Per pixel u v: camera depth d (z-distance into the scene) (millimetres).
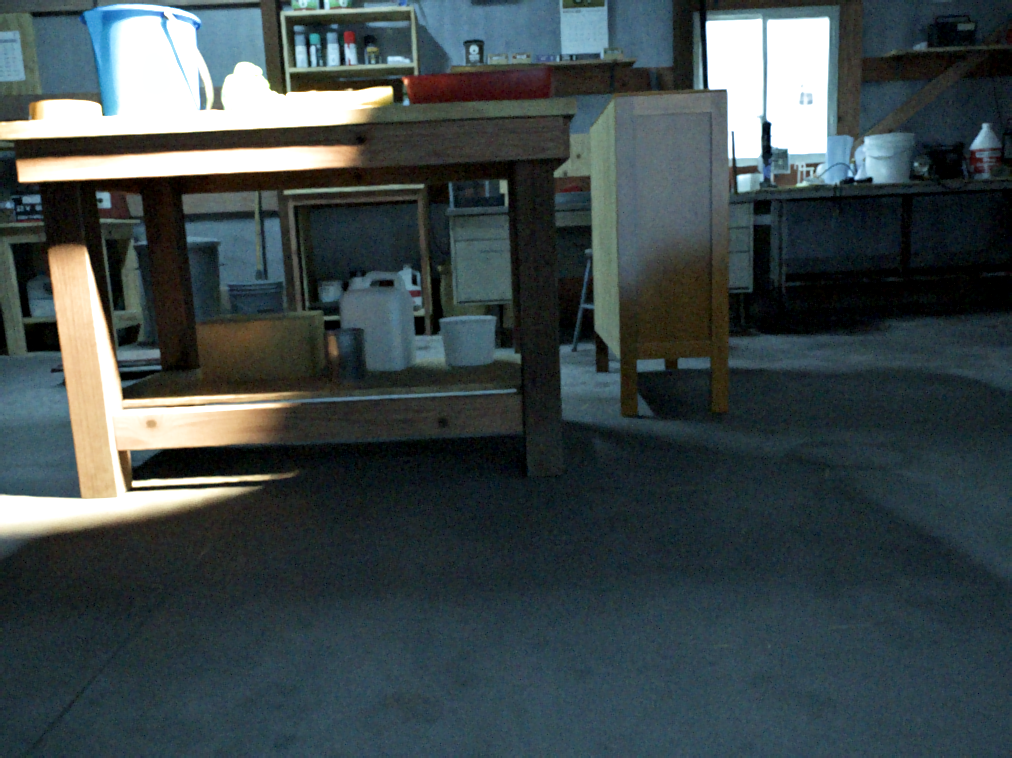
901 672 1075
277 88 4932
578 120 5163
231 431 1978
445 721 1013
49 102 1822
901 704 1005
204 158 1812
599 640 1194
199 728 1023
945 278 4624
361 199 4705
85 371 1927
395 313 2255
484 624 1259
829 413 2500
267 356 2245
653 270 2509
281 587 1427
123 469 2014
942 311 4893
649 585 1368
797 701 1021
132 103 1965
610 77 5080
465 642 1206
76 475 2198
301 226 4956
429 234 5140
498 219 4055
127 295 5181
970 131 5210
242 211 5191
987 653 1111
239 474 2135
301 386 2117
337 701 1068
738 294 5004
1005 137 4617
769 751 928
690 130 2436
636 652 1156
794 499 1753
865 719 979
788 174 5201
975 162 4554
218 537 1699
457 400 1973
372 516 1768
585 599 1328
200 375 2370
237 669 1160
